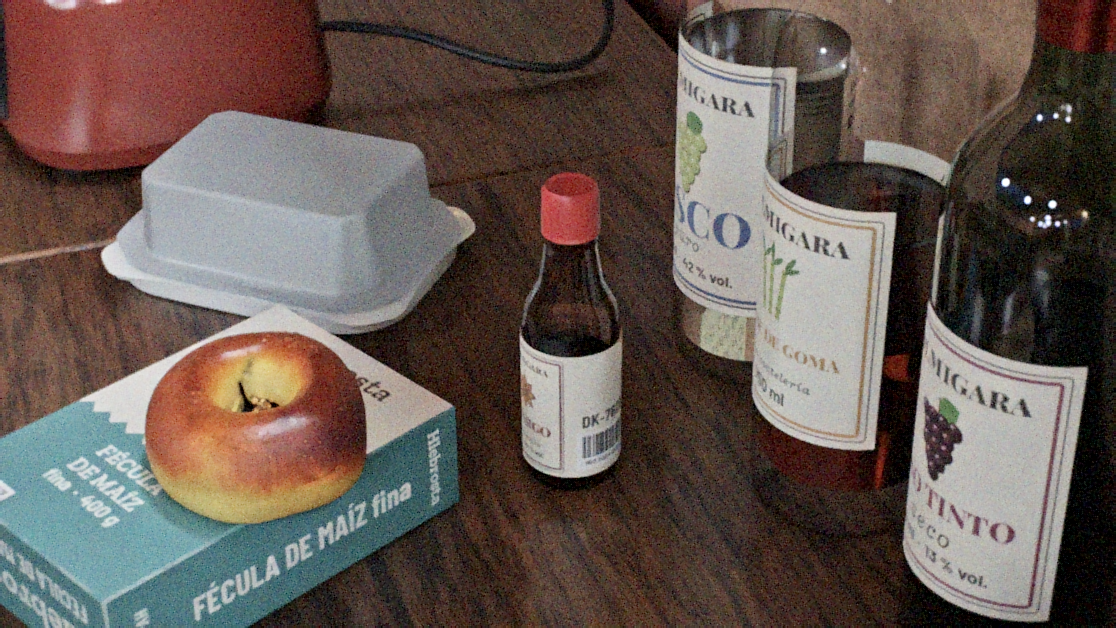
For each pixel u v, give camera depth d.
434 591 0.788
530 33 1.227
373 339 0.941
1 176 1.079
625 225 1.028
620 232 1.023
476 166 1.083
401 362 0.924
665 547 0.810
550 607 0.780
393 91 1.161
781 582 0.791
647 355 0.927
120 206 1.050
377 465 0.789
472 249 1.010
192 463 0.735
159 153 1.069
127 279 0.976
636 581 0.792
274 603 0.776
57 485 0.768
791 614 0.775
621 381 0.910
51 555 0.733
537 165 1.085
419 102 1.149
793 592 0.786
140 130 1.058
